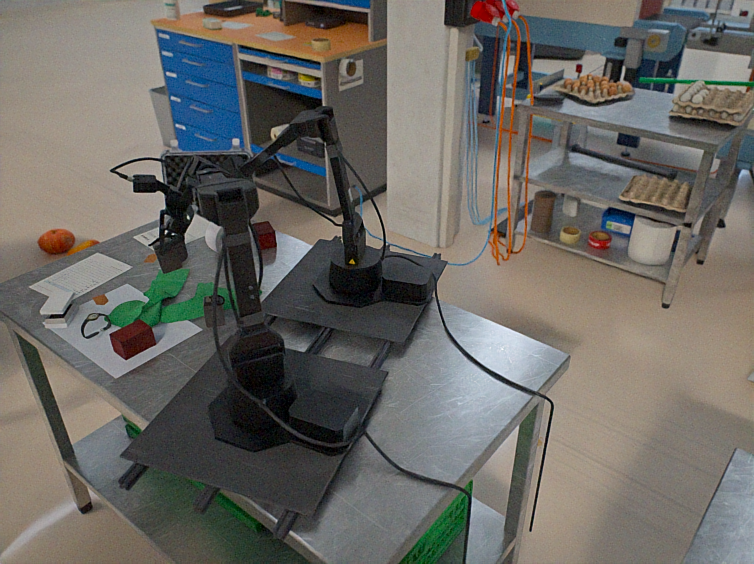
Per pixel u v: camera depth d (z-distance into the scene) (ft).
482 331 5.006
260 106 13.291
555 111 9.843
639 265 10.271
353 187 12.780
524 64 18.012
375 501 3.667
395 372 4.602
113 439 6.706
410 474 3.804
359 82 11.940
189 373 4.607
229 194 3.581
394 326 4.919
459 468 3.865
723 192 10.303
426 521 3.593
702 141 8.713
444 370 4.618
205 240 6.262
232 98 13.079
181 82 13.947
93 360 4.736
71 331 5.036
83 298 5.423
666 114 9.652
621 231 11.095
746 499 3.882
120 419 6.948
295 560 5.522
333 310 5.103
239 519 5.823
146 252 6.070
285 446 3.902
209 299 4.998
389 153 11.500
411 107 10.765
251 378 3.931
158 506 6.000
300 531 3.506
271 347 3.968
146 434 3.995
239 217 3.569
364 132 12.540
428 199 11.371
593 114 9.691
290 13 13.097
